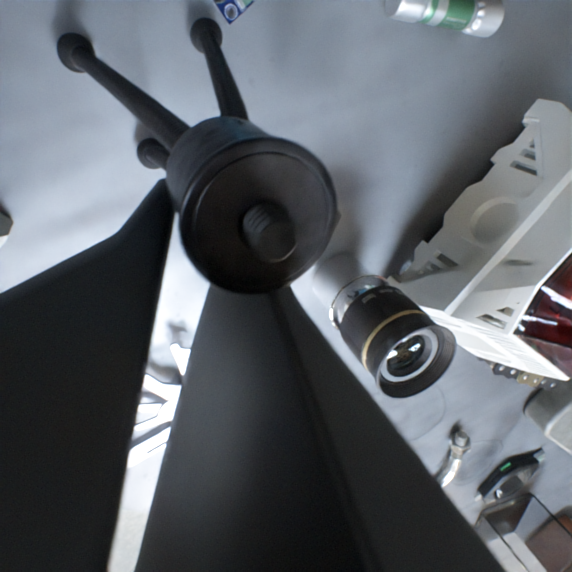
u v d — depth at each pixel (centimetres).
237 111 8.8
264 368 5.9
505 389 37.9
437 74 20.7
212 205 5.2
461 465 42.0
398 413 33.7
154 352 22.5
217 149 5.4
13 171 16.2
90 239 18.5
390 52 19.3
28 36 14.6
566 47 22.6
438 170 23.5
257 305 6.7
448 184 24.2
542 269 19.9
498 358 28.3
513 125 23.9
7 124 15.5
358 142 20.9
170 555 6.4
